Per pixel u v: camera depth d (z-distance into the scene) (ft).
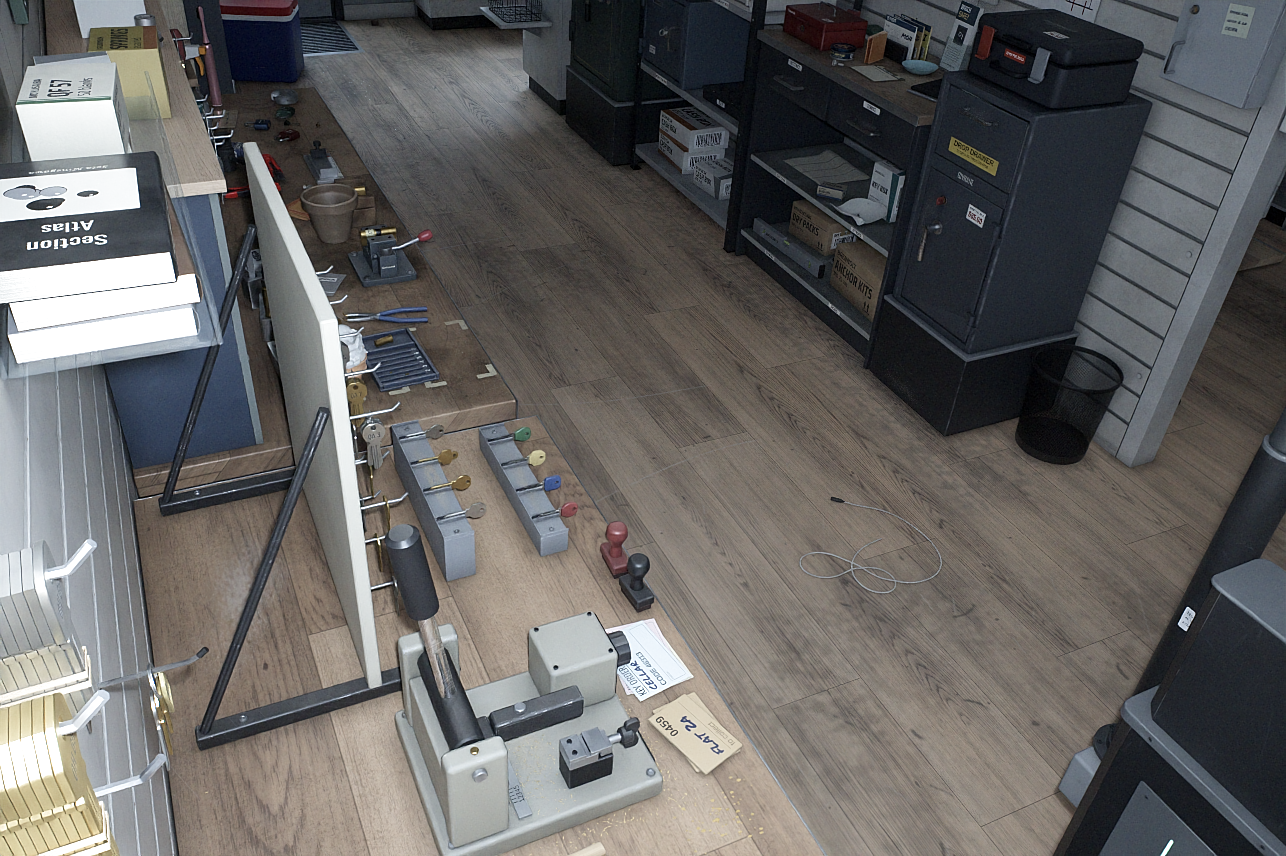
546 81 17.800
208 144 4.806
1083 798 4.386
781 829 3.581
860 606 8.648
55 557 2.341
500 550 4.624
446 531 4.353
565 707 3.484
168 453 5.150
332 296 6.620
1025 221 9.421
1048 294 10.150
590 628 3.815
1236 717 3.598
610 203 14.921
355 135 16.425
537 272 13.077
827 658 8.160
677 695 4.026
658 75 14.630
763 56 12.235
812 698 7.827
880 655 8.220
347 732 3.793
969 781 7.313
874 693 7.904
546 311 12.297
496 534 4.707
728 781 3.725
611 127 15.713
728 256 13.777
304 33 20.582
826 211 11.775
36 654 0.889
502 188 15.113
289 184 7.965
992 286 9.725
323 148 8.330
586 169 15.887
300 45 18.432
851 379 11.498
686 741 3.818
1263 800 3.572
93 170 2.498
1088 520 9.753
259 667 4.010
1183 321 9.563
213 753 3.686
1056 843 6.956
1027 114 8.849
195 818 3.478
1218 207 9.021
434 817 3.429
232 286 4.225
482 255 13.360
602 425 10.502
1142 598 8.938
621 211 14.722
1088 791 4.337
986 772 7.383
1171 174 9.365
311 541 4.595
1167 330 9.738
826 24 11.407
